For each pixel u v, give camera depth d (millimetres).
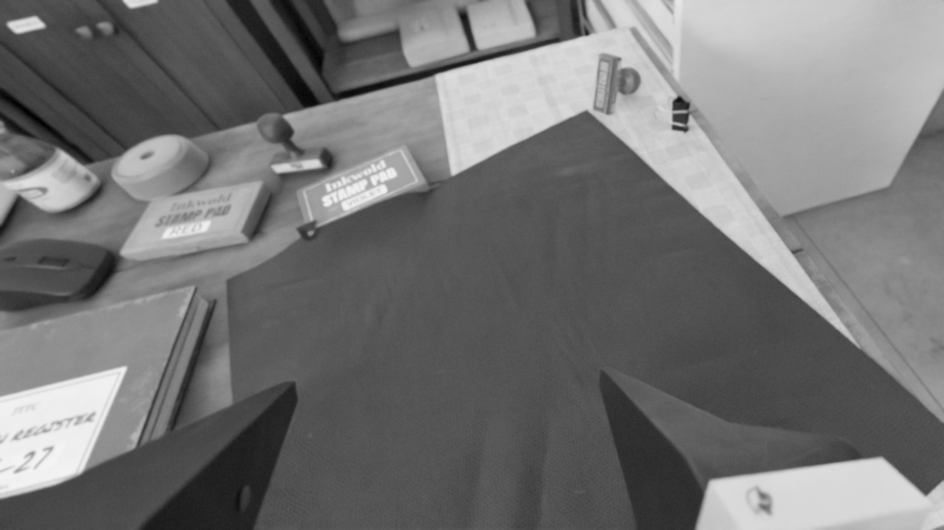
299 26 1834
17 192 450
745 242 370
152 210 442
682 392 300
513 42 1707
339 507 280
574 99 509
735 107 1004
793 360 306
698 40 856
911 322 1138
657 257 368
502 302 356
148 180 460
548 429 295
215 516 74
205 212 433
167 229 424
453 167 460
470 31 1790
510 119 498
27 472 290
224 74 1461
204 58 1413
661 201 403
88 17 1255
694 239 375
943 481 258
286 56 1632
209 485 72
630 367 315
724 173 418
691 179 418
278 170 472
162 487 65
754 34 878
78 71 1344
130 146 1539
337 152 495
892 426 276
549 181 431
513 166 449
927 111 1188
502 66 562
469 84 548
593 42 574
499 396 311
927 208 1342
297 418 310
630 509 263
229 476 78
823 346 310
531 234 395
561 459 283
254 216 434
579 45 573
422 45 1620
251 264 409
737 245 367
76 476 66
